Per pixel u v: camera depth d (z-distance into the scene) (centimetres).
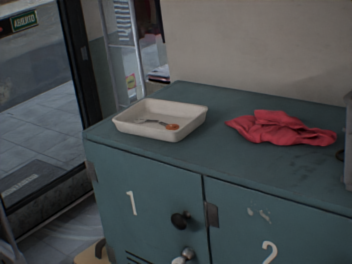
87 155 95.0
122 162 88.1
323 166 70.8
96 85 354.7
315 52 88.0
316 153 74.5
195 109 91.1
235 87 103.8
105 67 357.3
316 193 64.8
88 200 361.8
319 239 65.4
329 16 83.2
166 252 91.2
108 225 101.2
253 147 79.0
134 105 94.8
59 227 333.8
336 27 83.2
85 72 343.7
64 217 344.5
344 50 84.1
